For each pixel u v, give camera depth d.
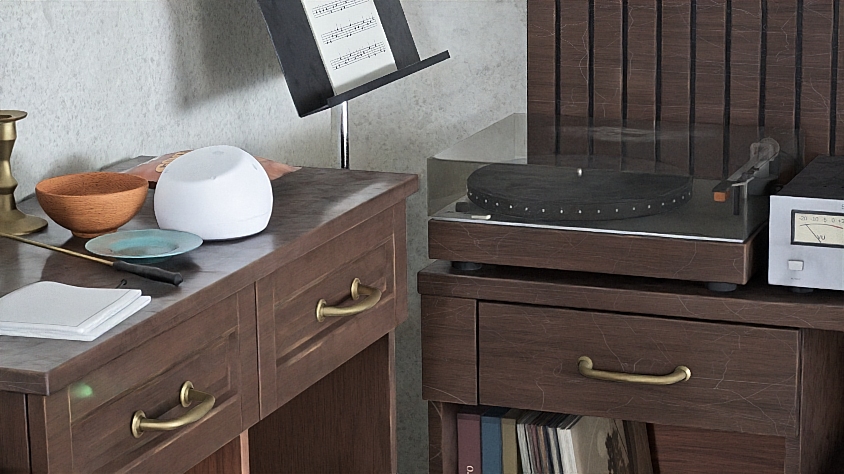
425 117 3.262
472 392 2.833
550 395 2.793
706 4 3.032
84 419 1.936
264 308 2.256
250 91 3.056
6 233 2.324
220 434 2.182
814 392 2.760
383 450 2.673
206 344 2.140
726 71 3.051
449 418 2.908
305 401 2.698
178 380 2.098
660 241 2.698
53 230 2.346
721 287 2.705
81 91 2.626
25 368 1.851
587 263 2.741
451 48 3.222
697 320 2.701
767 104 3.032
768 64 3.018
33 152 2.534
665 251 2.699
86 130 2.643
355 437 2.683
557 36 3.132
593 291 2.738
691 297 2.691
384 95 3.279
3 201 2.350
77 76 2.614
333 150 3.332
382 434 2.668
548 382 2.790
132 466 2.017
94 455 1.950
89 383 1.930
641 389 2.744
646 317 2.720
